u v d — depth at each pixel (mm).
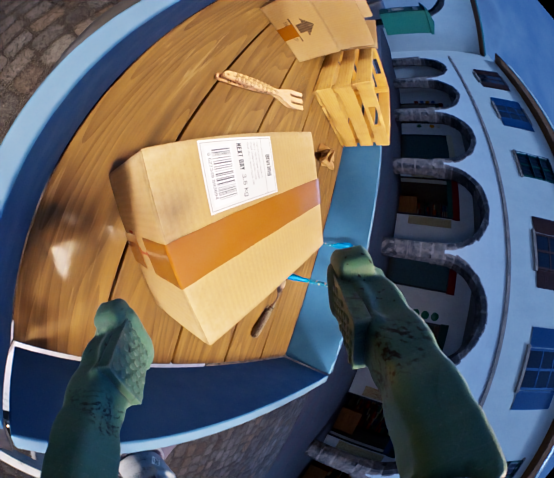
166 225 181
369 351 54
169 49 254
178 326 364
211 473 1316
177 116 306
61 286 203
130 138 255
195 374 361
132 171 174
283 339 668
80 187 213
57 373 156
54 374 150
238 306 267
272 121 491
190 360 390
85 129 199
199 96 328
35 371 127
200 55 303
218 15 296
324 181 747
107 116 219
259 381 427
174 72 277
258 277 291
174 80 282
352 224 729
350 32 376
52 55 322
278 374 503
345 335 65
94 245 240
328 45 449
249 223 262
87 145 208
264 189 275
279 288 601
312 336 668
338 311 76
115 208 259
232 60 361
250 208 260
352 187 777
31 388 100
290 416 2462
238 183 239
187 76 298
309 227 384
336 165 821
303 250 377
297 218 349
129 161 172
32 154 78
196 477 1162
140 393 59
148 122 271
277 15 386
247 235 262
